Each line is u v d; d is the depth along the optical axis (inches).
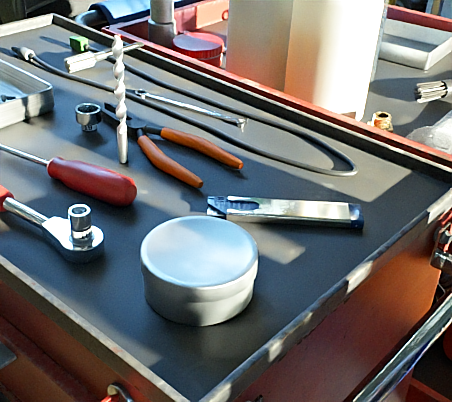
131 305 19.44
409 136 29.61
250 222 23.30
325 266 21.37
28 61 34.93
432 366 36.08
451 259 25.22
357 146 28.47
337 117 29.67
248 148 27.67
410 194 25.33
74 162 24.35
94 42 37.80
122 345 18.09
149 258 18.87
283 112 30.56
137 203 24.02
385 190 25.51
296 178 26.00
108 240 22.07
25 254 21.27
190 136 27.39
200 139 27.18
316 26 30.23
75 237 20.74
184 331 18.62
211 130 28.93
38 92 28.99
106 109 30.13
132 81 33.40
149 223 22.99
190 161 26.79
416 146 27.59
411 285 25.75
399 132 31.86
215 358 17.82
